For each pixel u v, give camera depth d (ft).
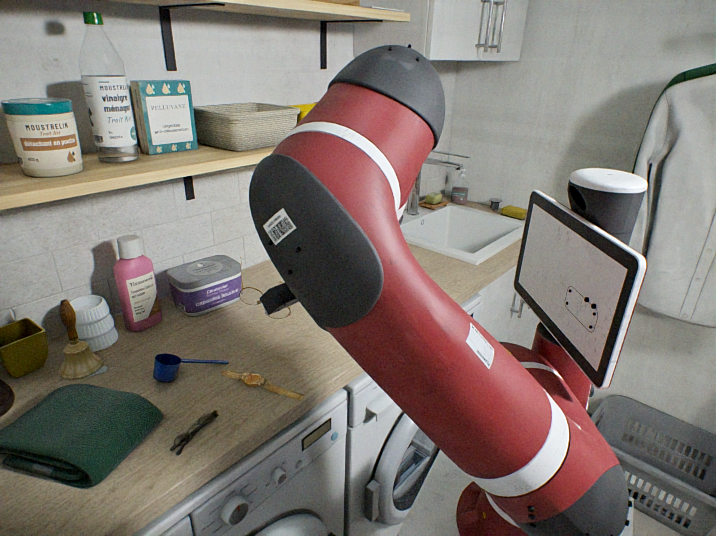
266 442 2.891
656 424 6.224
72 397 2.737
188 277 3.811
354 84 1.192
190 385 3.104
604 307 1.670
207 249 4.377
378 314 1.055
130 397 2.731
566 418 1.407
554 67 5.855
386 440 4.123
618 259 1.589
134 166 3.055
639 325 6.130
